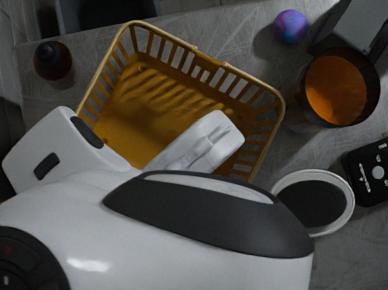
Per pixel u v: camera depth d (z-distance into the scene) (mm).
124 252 286
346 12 566
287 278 299
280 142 656
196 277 287
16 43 1016
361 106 554
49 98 642
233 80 656
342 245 655
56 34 1614
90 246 281
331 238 655
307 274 315
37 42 645
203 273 287
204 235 294
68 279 268
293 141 657
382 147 638
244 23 660
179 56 653
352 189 648
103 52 648
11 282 273
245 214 301
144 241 293
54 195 316
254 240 294
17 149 434
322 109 555
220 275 288
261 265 292
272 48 661
